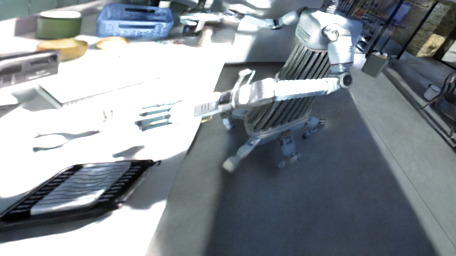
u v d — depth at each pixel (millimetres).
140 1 1022
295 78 923
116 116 415
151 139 393
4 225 230
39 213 247
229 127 1097
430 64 4565
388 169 1225
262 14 1694
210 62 722
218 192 822
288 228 781
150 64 567
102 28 640
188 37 853
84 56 550
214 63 724
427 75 3581
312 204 893
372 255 785
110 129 386
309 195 927
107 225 266
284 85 468
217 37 947
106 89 440
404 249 840
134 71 520
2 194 263
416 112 2069
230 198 815
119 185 297
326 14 860
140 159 338
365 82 2389
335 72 692
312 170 1054
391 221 933
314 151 1176
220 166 923
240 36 1688
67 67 495
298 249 731
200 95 549
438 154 1522
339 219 870
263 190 884
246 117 1017
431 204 1088
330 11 906
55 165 308
